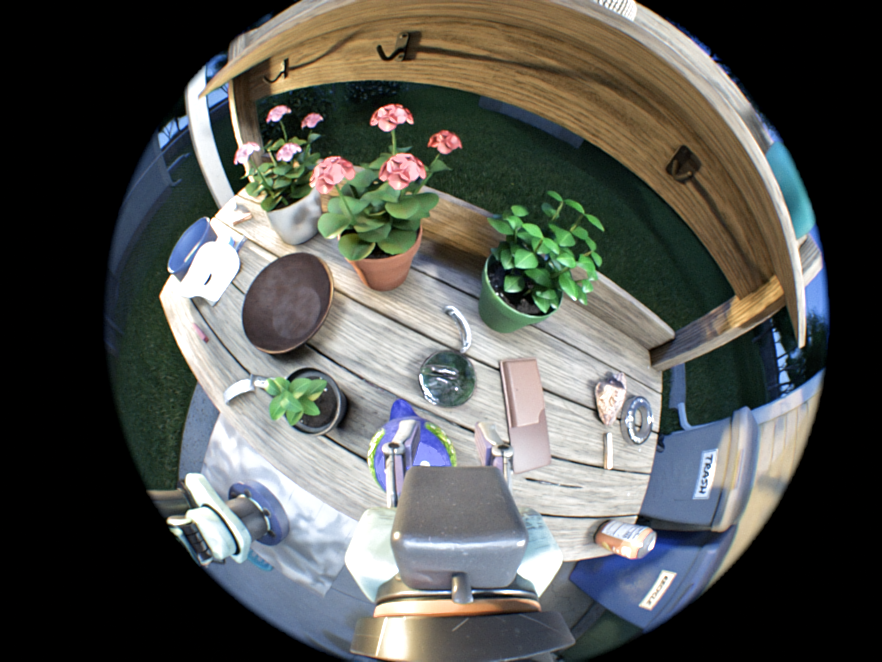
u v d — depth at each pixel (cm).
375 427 27.7
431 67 16.7
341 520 29.3
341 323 32.7
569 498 27.9
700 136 9.3
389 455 9.4
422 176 16.5
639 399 37.3
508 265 25.4
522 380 33.8
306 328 30.5
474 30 10.6
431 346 34.8
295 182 26.1
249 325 24.5
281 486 28.3
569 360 39.3
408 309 36.4
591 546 23.2
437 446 18.5
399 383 31.2
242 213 36.1
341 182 40.1
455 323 36.6
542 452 30.7
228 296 27.9
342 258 37.5
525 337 39.2
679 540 31.9
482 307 35.7
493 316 33.6
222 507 10.8
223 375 22.5
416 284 38.7
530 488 28.0
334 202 22.8
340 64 15.4
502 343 37.7
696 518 29.6
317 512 28.5
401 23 9.5
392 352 32.9
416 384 31.8
